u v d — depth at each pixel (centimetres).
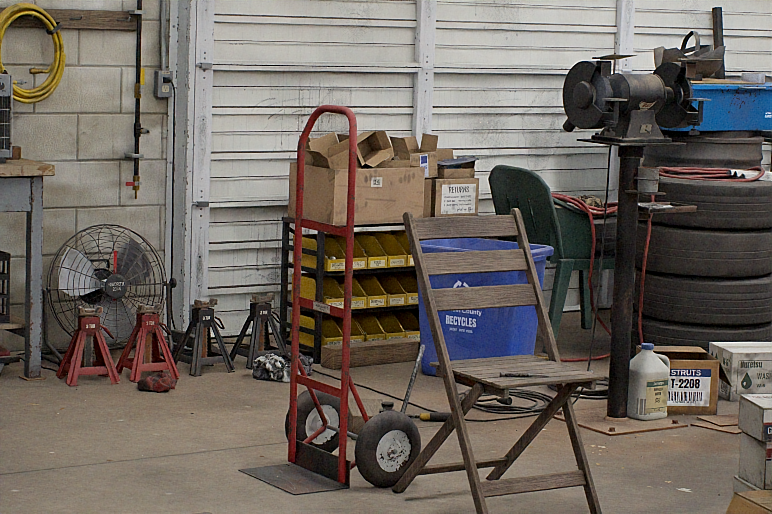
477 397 589.1
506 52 970.3
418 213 856.6
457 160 883.5
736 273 846.7
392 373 827.5
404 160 854.0
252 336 828.5
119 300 830.7
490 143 972.0
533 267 628.7
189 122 866.6
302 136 642.4
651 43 1021.8
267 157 899.6
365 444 625.6
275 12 894.4
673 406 764.9
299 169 644.1
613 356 742.4
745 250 846.5
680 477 663.2
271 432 708.0
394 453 630.1
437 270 611.1
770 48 1069.4
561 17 986.6
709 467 679.3
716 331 848.2
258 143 898.2
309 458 650.8
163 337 798.6
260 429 712.2
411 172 851.5
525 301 623.4
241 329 905.9
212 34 872.2
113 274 822.8
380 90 931.7
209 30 871.1
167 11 865.6
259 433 705.7
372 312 884.3
